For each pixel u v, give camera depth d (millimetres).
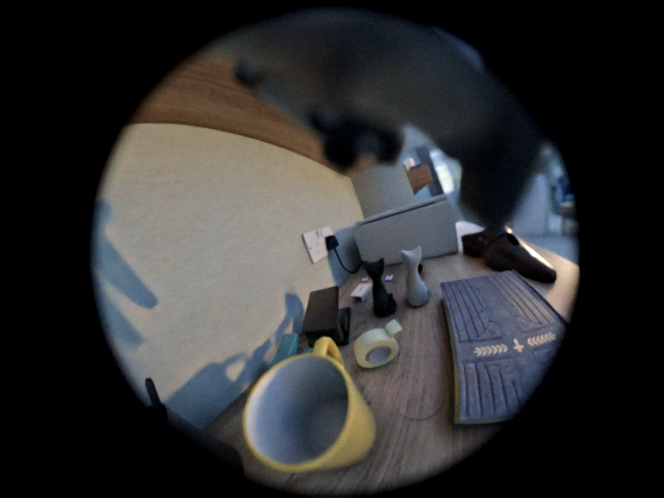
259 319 194
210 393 84
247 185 221
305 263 324
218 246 164
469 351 69
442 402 58
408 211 354
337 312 204
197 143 128
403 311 211
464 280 156
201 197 144
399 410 71
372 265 215
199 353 100
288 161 338
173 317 89
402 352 137
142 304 58
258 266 218
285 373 85
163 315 78
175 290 100
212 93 81
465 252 275
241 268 191
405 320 189
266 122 205
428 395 72
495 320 74
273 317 218
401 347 145
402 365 119
